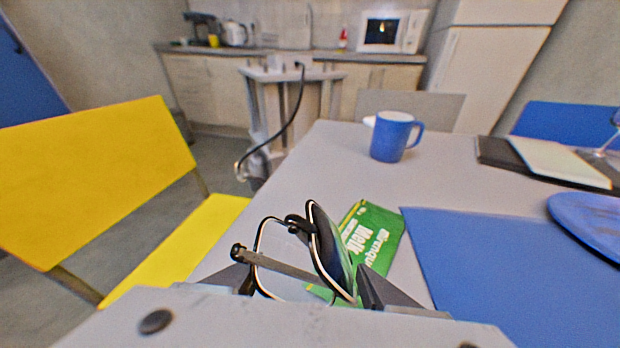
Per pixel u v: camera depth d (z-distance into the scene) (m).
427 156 0.452
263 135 1.091
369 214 0.269
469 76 1.362
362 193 0.328
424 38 1.780
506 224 0.267
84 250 1.020
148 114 0.515
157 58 1.928
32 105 0.965
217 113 2.143
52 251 0.358
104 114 0.426
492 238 0.247
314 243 0.080
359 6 1.769
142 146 0.502
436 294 0.191
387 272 0.203
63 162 0.369
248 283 0.089
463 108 1.475
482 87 1.377
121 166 0.458
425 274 0.208
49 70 1.303
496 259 0.224
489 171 0.402
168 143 0.570
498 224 0.267
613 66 0.872
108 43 1.562
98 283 0.884
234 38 1.894
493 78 1.335
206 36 1.962
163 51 1.910
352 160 0.425
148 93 1.902
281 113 0.916
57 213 0.363
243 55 1.730
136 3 1.695
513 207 0.309
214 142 2.191
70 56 1.381
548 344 0.160
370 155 0.435
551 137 0.652
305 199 0.311
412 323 0.053
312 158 0.428
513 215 0.289
